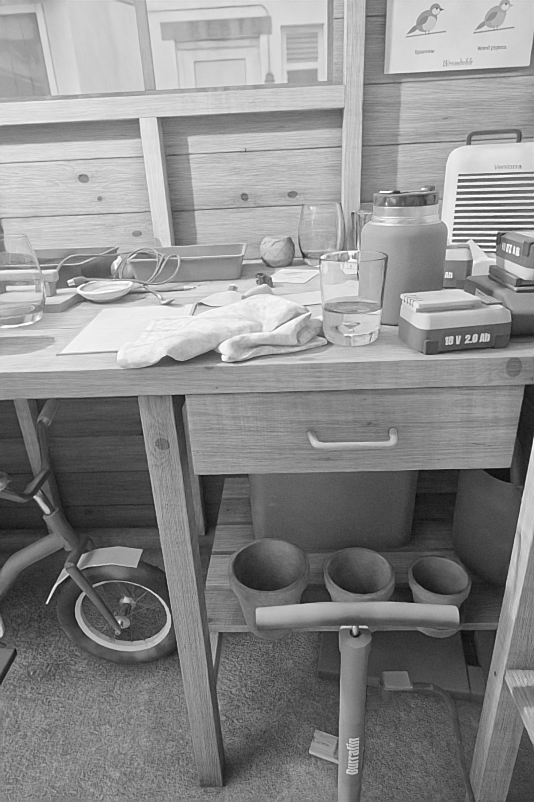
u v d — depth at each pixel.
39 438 1.091
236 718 1.089
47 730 1.083
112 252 1.119
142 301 0.893
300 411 0.620
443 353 0.592
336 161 1.174
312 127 1.147
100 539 1.583
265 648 1.243
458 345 0.590
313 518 1.129
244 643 1.259
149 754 1.029
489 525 1.002
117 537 1.578
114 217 1.237
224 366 0.589
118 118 1.111
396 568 1.104
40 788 0.981
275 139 1.159
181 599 0.777
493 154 0.948
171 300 0.828
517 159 0.935
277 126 1.148
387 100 1.122
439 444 0.634
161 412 0.649
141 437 1.483
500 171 0.951
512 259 0.646
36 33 3.327
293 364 0.586
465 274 0.862
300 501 1.110
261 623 0.622
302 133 1.153
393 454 0.641
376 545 1.156
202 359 0.609
